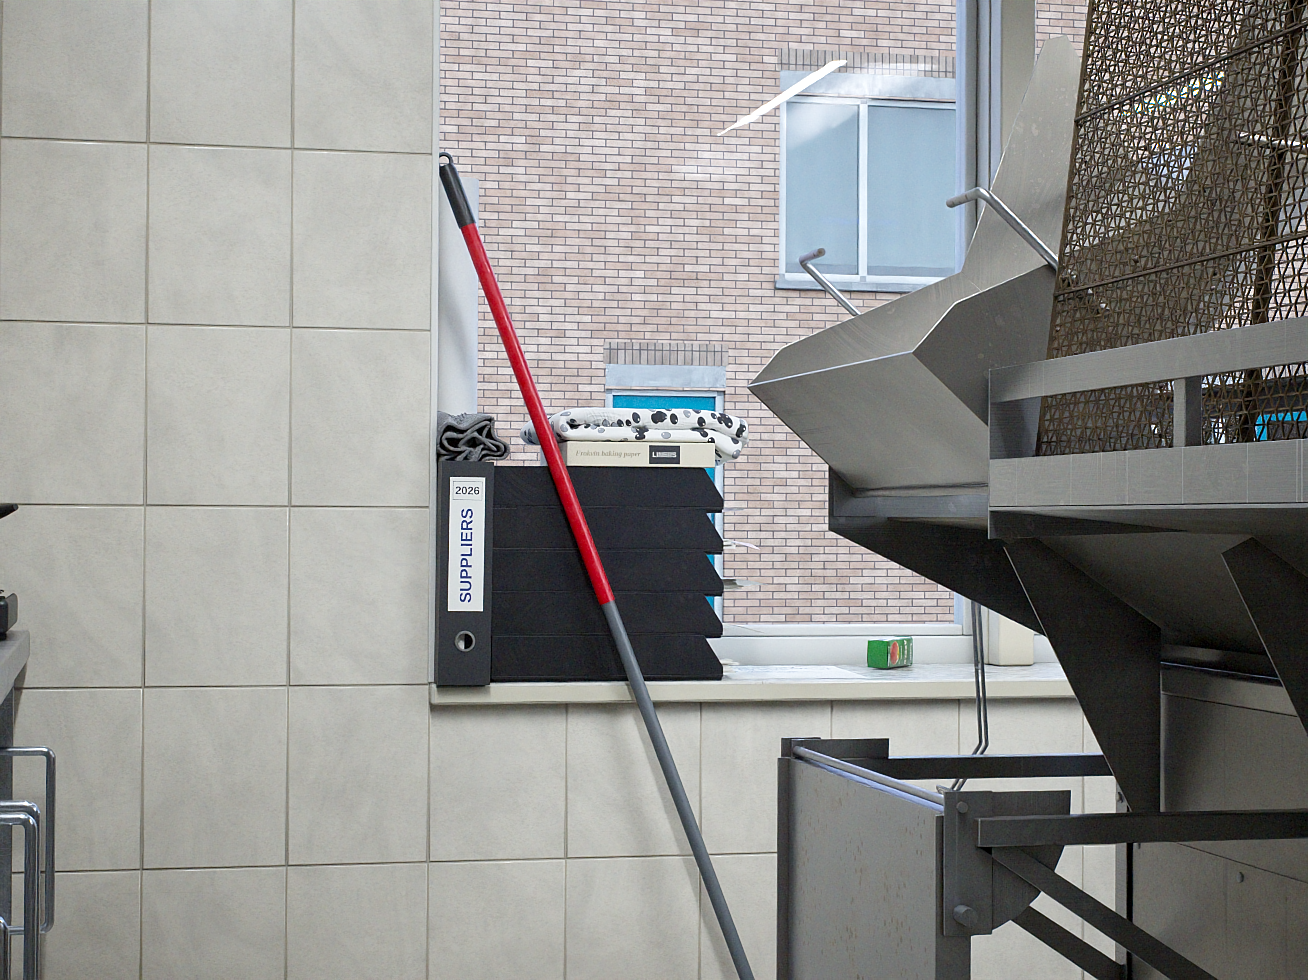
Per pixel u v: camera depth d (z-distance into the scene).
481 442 3.393
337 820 3.362
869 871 2.342
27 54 3.283
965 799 2.118
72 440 3.289
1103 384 1.854
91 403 3.296
